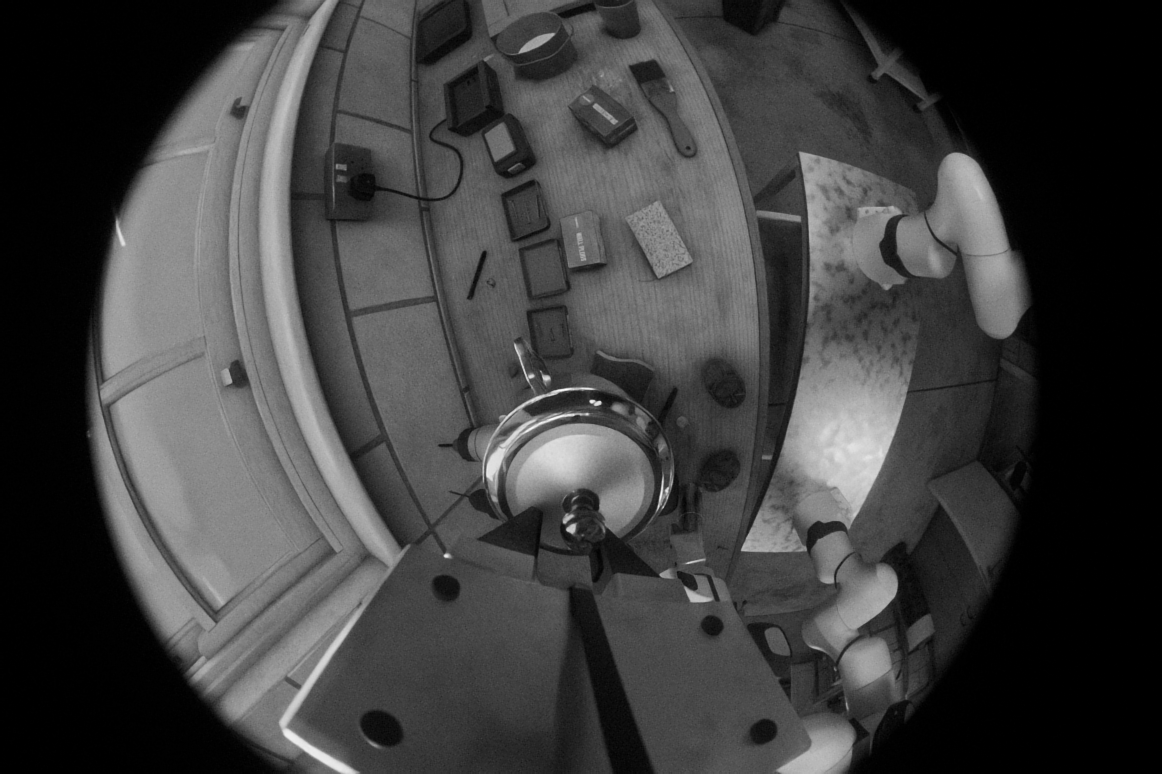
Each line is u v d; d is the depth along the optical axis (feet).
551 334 1.689
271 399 0.978
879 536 3.321
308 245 0.950
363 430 1.299
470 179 1.522
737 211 1.089
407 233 1.574
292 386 0.972
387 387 1.473
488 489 0.403
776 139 2.333
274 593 0.738
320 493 1.190
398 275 1.539
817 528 1.479
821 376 1.485
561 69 1.000
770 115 2.172
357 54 0.673
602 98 0.958
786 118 2.070
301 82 0.418
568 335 1.606
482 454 1.252
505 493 0.370
